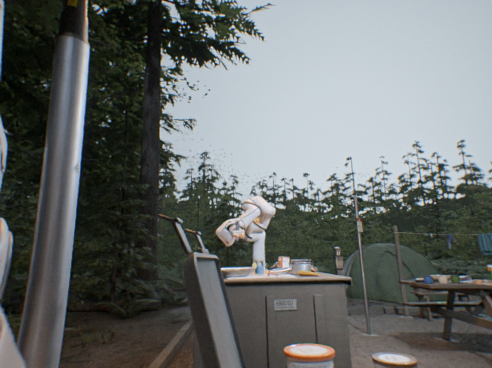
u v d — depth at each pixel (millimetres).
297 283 1754
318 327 1707
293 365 777
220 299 630
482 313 6670
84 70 606
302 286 1752
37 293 503
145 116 9894
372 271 8621
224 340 513
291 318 1717
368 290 8338
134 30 10913
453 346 4287
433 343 4396
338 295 1748
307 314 1723
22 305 5329
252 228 2533
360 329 5239
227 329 607
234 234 2185
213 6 10360
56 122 561
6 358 66
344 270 10403
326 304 1737
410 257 8770
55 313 509
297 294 1743
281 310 1724
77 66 594
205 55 10993
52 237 523
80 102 589
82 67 602
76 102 582
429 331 5080
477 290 3865
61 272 523
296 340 1695
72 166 560
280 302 1730
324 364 766
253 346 1684
